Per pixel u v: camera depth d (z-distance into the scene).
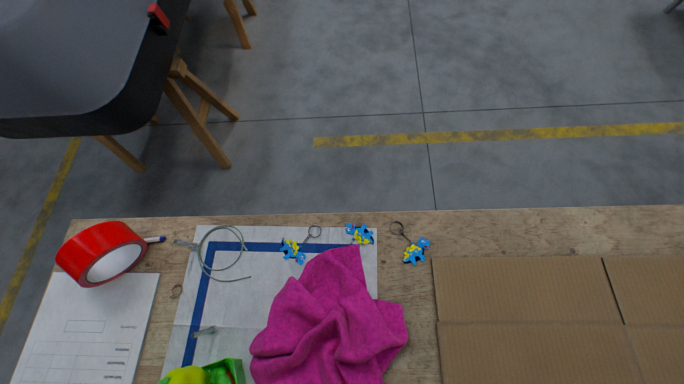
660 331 0.381
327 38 1.893
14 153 1.710
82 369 0.414
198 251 0.470
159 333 0.431
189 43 1.969
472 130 1.546
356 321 0.385
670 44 1.673
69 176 1.619
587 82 1.612
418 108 1.626
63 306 0.451
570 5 1.850
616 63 1.648
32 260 1.440
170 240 0.487
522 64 1.694
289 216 0.488
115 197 1.545
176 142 1.656
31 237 1.489
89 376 0.410
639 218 0.445
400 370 0.391
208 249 0.475
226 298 0.442
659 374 0.363
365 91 1.700
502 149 1.490
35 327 0.442
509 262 0.427
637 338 0.379
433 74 1.713
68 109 0.766
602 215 0.451
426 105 1.630
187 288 0.453
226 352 0.414
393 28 1.884
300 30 1.940
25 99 0.745
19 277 1.410
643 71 1.614
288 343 0.388
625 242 0.433
